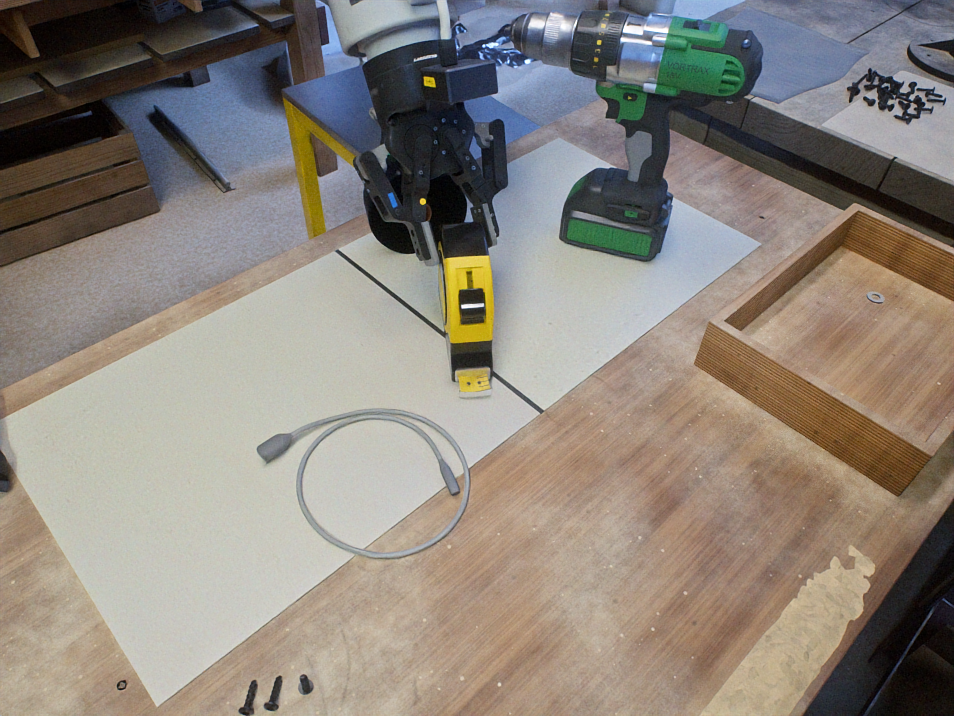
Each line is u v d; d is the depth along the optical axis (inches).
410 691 17.54
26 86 62.77
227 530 20.33
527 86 107.22
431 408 23.55
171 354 24.95
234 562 19.67
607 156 34.65
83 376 24.28
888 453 21.15
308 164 57.55
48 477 21.41
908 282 28.10
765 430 23.34
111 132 84.74
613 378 24.76
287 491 21.26
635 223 28.04
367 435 22.74
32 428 22.63
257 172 89.78
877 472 21.77
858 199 35.04
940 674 49.22
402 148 22.97
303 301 26.96
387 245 28.44
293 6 74.37
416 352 25.28
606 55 23.80
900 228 27.49
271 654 18.08
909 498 21.68
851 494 21.73
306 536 20.26
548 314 26.77
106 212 79.52
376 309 26.75
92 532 20.20
